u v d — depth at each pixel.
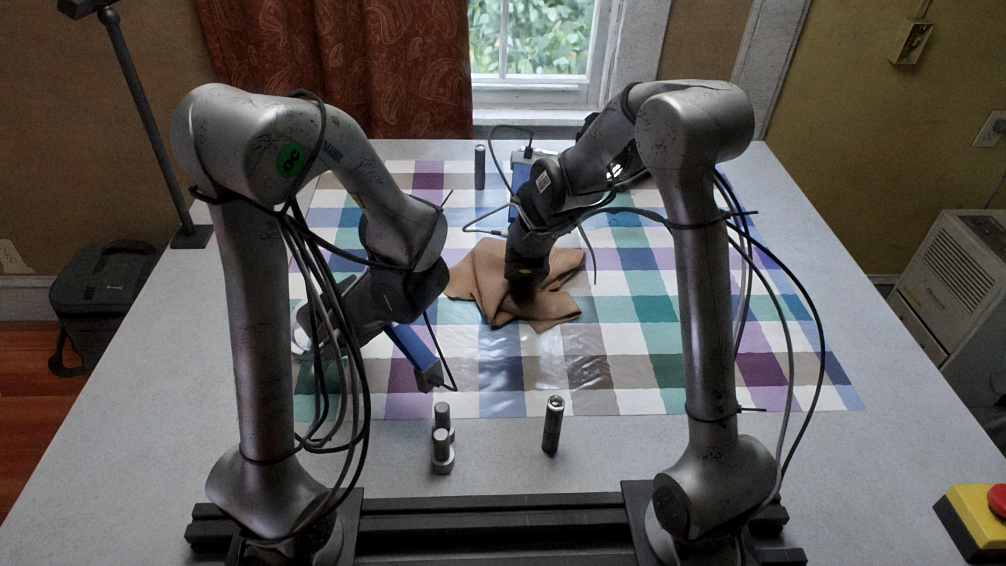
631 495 0.699
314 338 0.498
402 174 1.291
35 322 2.044
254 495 0.536
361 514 0.685
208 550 0.675
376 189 0.515
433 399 0.848
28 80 1.531
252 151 0.363
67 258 1.907
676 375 0.895
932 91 1.643
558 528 0.679
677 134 0.457
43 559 0.670
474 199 1.227
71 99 1.568
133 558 0.673
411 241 0.569
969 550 0.691
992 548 0.676
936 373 0.914
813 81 1.611
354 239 1.117
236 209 0.416
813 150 1.750
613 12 1.484
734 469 0.566
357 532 0.657
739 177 1.325
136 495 0.729
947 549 0.709
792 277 0.568
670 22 1.495
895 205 1.892
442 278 0.654
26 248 1.876
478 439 0.803
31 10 1.422
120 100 1.574
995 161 1.798
